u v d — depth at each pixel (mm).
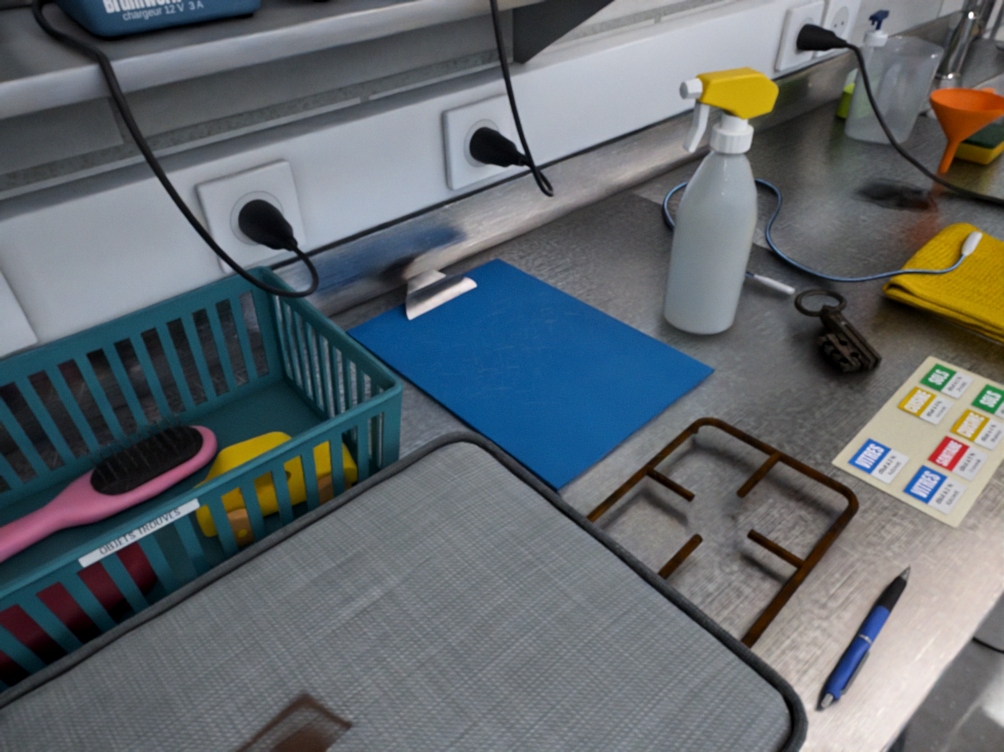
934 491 570
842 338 716
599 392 675
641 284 828
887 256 862
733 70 610
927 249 827
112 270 584
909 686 448
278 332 667
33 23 456
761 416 647
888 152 1110
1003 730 1294
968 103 1020
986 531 540
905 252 869
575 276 846
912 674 454
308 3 480
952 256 831
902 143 1136
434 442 521
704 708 358
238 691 368
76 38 393
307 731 350
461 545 437
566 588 413
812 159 1097
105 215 560
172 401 687
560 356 720
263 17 451
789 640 475
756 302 792
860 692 446
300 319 769
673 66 915
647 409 654
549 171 908
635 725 350
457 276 826
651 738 346
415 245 823
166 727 355
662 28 896
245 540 538
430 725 351
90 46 381
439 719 353
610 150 965
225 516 464
